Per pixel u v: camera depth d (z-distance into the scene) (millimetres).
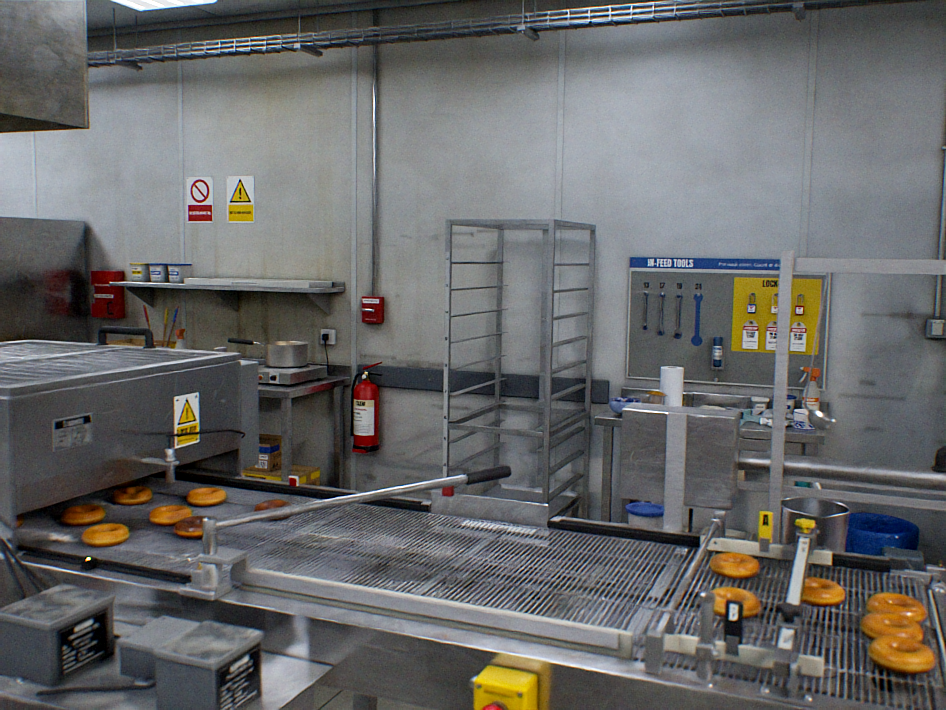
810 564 1823
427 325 5186
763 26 4386
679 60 4545
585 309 4833
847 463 1943
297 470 5164
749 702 1227
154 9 5343
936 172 4164
